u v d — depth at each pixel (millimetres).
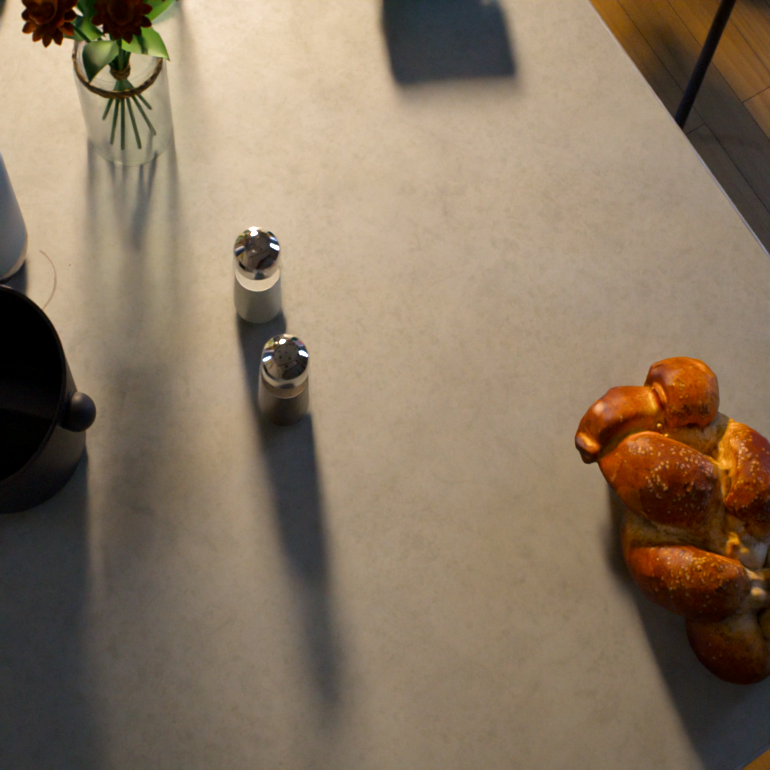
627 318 930
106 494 845
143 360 882
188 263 912
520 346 914
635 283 942
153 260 910
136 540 836
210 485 855
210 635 819
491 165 966
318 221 934
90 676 803
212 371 884
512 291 929
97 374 875
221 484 856
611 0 1957
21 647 805
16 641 806
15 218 849
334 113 968
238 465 862
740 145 1885
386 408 887
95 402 868
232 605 827
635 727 825
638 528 841
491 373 904
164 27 981
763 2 1985
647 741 822
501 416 893
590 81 1002
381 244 932
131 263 907
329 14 1000
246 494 855
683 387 847
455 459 878
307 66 981
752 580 812
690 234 961
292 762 796
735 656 810
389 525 857
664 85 1910
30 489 798
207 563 836
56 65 959
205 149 946
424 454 877
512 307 924
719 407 912
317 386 888
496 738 814
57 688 798
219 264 914
